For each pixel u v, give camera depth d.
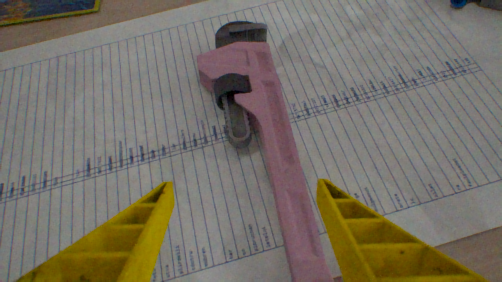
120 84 0.331
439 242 0.233
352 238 0.107
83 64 0.349
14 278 0.245
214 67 0.296
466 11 0.341
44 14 0.393
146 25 0.371
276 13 0.363
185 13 0.376
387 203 0.250
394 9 0.351
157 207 0.126
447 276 0.091
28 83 0.342
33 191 0.279
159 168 0.280
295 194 0.241
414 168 0.262
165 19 0.373
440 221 0.240
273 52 0.335
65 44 0.366
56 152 0.297
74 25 0.383
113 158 0.289
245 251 0.241
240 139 0.263
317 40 0.338
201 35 0.356
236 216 0.254
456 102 0.288
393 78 0.307
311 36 0.342
